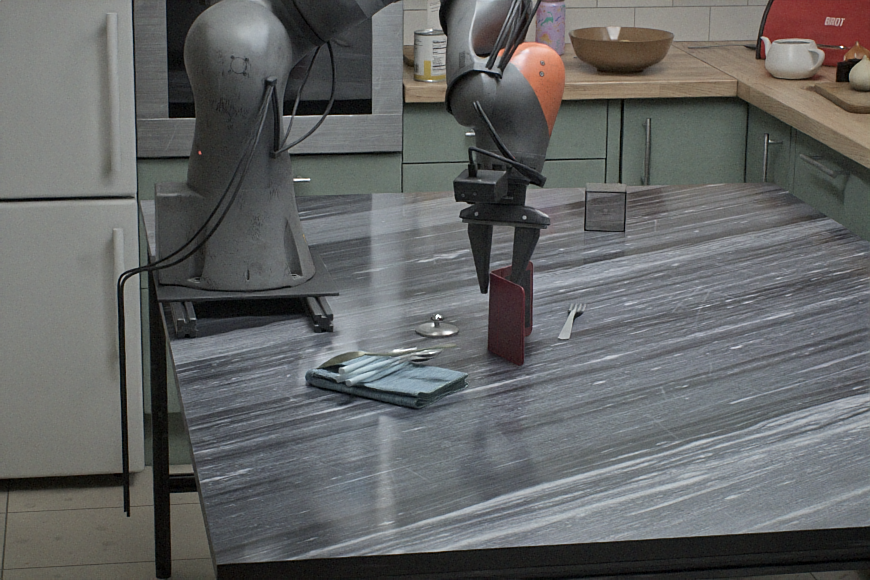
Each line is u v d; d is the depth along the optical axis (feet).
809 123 14.486
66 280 15.362
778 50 15.990
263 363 10.187
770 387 9.891
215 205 11.011
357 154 15.796
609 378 10.004
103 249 15.349
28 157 15.089
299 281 11.159
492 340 10.393
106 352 15.548
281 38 10.898
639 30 16.679
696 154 16.235
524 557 7.950
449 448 9.009
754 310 11.204
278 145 10.946
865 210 13.867
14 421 15.566
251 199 11.000
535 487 8.555
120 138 15.163
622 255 12.351
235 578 7.766
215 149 10.913
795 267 12.112
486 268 10.304
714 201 13.793
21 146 15.061
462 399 9.669
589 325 10.892
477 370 10.109
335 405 9.566
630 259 12.259
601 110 16.020
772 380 9.998
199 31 10.837
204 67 10.771
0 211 15.154
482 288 10.290
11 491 15.803
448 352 10.396
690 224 13.144
